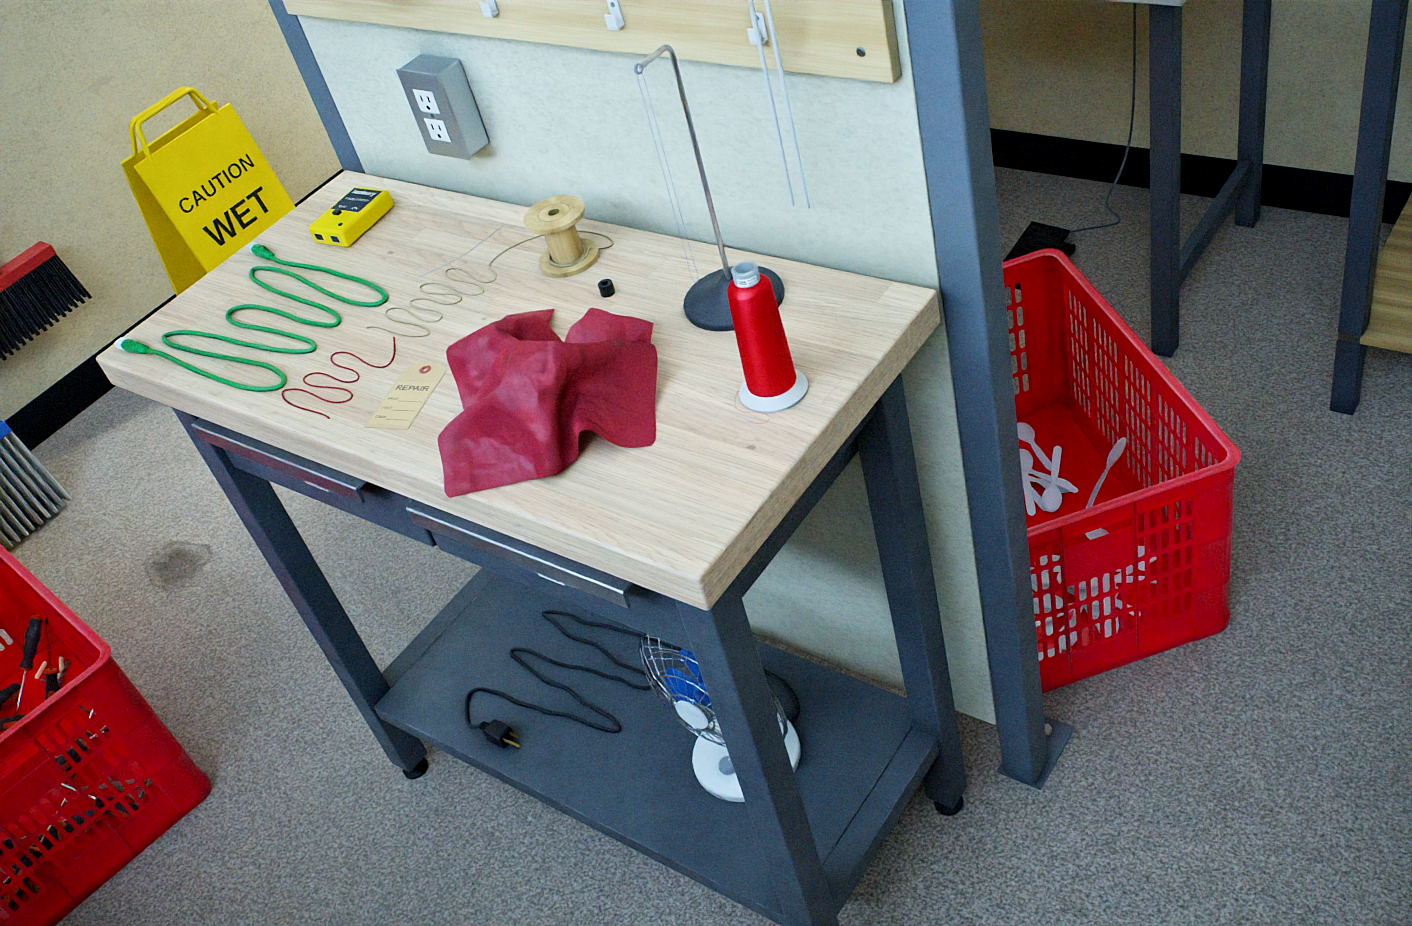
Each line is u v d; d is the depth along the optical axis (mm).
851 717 1914
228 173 3177
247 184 3213
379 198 1783
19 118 3009
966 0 1237
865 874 1955
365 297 1655
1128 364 2173
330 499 1674
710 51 1392
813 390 1347
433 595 2568
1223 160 2896
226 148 3169
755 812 1538
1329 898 1789
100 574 2824
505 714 2051
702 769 1882
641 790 1898
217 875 2195
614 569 1267
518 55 1590
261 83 3474
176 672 2561
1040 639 2041
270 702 2453
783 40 1329
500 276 1626
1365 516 2240
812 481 1403
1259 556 2225
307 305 1670
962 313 1458
